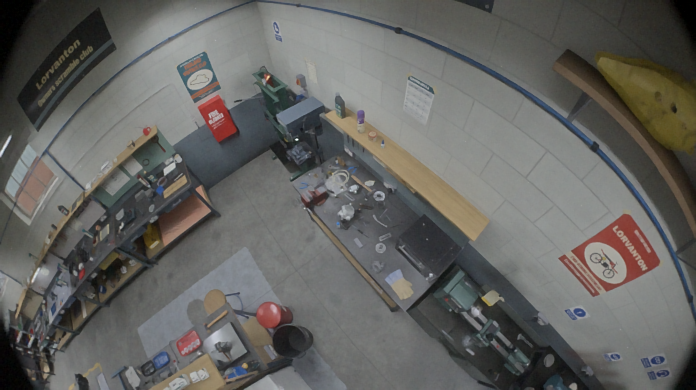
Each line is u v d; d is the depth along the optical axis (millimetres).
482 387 1923
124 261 2604
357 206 2282
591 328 944
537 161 935
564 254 1015
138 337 2164
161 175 2632
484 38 795
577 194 809
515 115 910
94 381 1400
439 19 898
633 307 584
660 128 229
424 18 955
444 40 962
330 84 2087
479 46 841
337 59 1752
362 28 1320
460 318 1756
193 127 2705
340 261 2892
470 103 1086
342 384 2091
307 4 1536
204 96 2538
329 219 2215
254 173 3707
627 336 616
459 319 1752
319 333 2419
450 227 1845
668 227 347
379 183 2419
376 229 2145
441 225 1942
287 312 2391
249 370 1385
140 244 2779
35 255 1100
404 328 2419
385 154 1774
